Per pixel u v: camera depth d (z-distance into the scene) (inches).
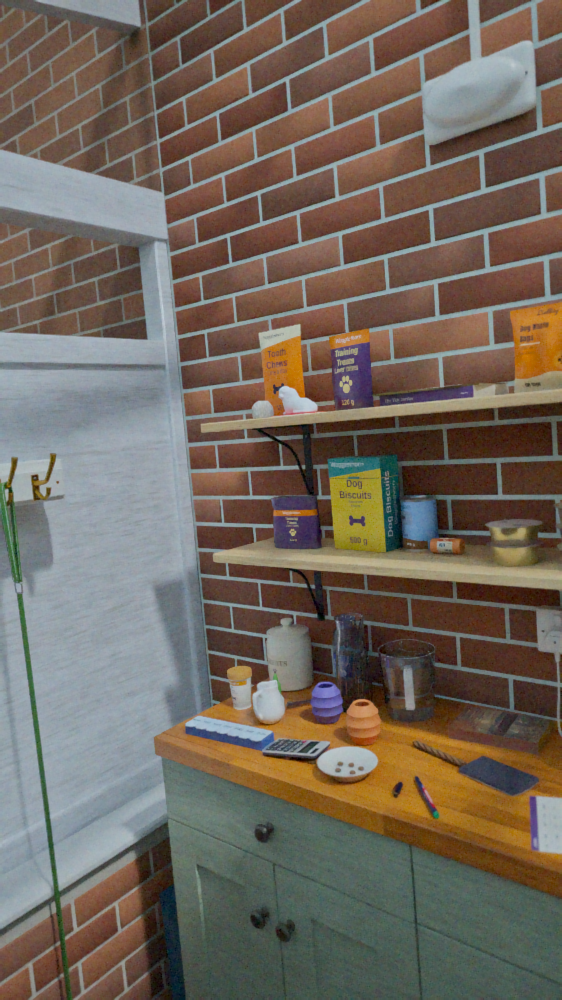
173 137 73.35
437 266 56.68
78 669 67.91
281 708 58.74
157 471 75.71
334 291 63.17
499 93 49.66
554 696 54.96
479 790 46.00
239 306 70.50
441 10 53.90
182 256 74.66
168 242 76.02
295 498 62.25
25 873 60.84
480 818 42.85
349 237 61.51
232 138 68.66
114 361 70.80
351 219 61.16
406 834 43.38
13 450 62.84
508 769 47.68
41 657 64.85
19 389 63.33
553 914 38.53
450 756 49.98
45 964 59.28
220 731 56.22
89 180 68.08
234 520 74.63
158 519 75.77
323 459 66.25
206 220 71.86
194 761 55.45
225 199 70.18
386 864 45.39
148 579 74.65
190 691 79.22
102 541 70.15
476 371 55.70
